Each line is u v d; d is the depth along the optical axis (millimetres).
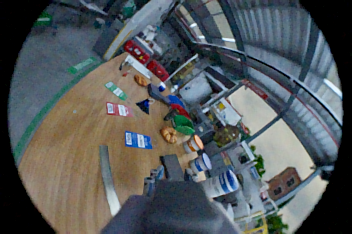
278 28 749
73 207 52
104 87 302
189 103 6570
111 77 368
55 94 501
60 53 607
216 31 3051
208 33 3776
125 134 278
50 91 445
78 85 198
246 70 3066
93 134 185
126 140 267
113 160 193
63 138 110
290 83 1360
